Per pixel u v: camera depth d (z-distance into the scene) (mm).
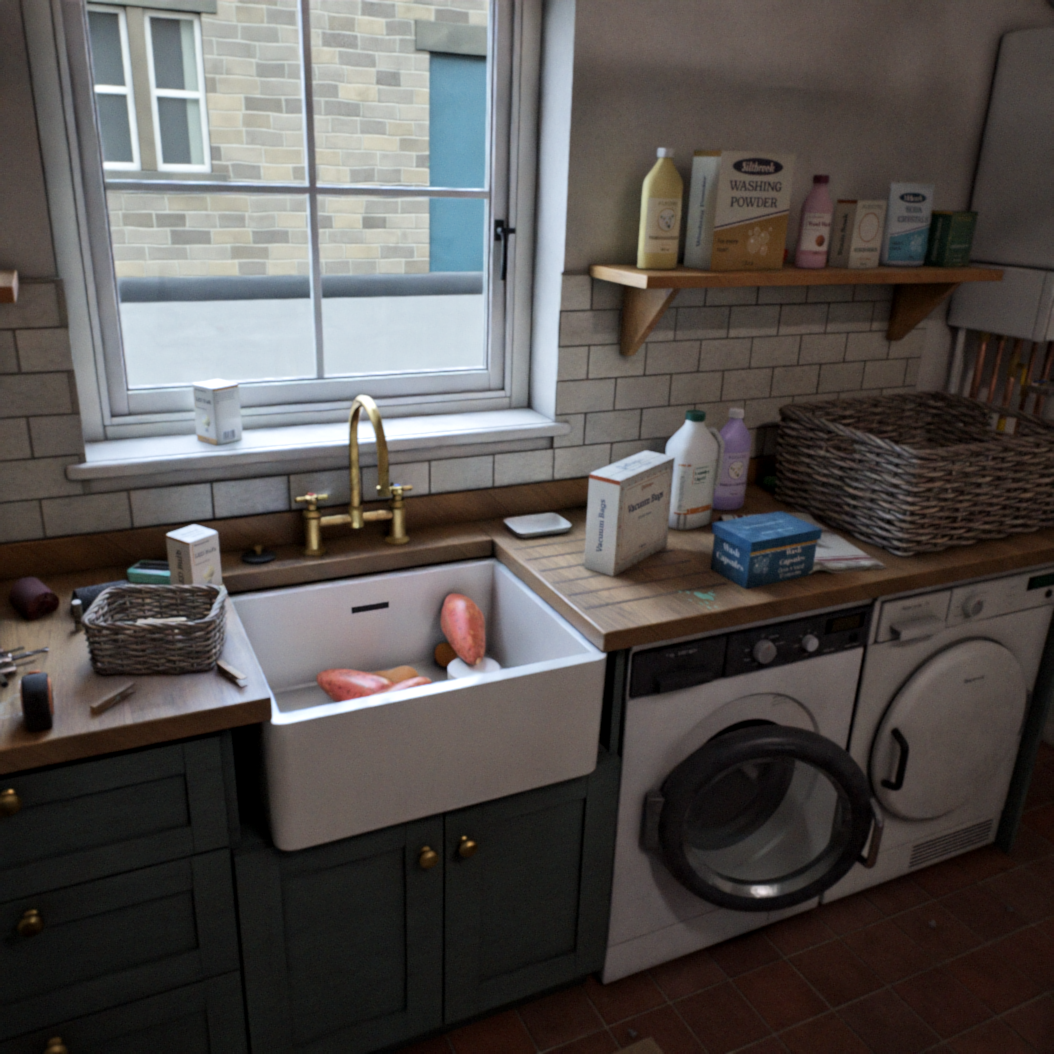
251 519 1940
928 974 2137
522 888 1821
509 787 1668
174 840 1460
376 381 2146
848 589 1886
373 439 1998
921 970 2150
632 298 2114
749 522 1915
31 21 1651
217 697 1415
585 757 1721
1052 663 2340
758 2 2066
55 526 1793
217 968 1572
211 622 1474
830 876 1946
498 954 1853
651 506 1949
